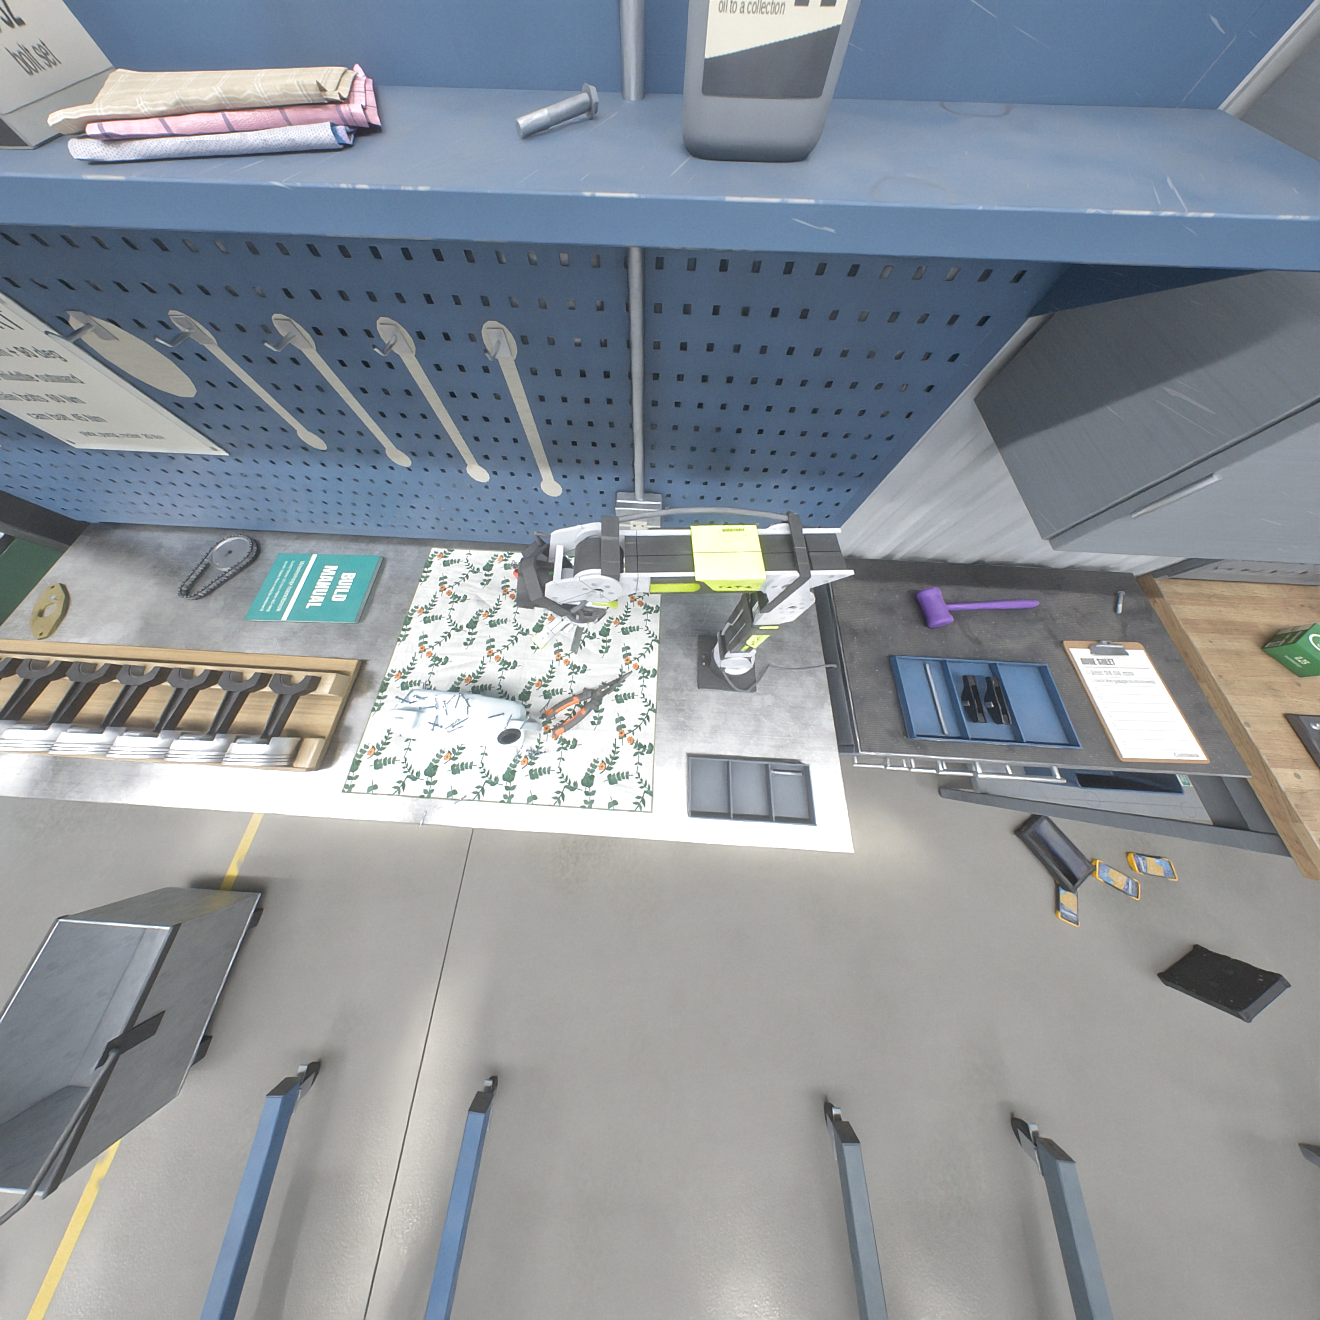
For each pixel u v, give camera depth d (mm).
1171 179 198
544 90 258
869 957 1255
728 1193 1036
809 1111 1103
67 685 721
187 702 662
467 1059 1145
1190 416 285
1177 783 1158
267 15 239
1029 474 406
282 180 190
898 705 729
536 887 1332
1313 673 740
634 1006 1199
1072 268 332
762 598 395
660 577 308
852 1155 966
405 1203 1024
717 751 691
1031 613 818
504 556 872
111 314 424
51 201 202
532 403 502
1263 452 252
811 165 203
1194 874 1361
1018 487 417
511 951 1256
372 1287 966
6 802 1437
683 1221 1014
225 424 571
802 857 1376
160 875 1340
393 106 242
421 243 345
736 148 198
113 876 1338
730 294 369
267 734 635
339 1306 953
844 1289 968
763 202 186
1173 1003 1210
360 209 198
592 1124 1089
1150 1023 1189
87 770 670
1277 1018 1196
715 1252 992
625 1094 1115
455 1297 959
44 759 678
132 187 195
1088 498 349
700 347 420
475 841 1391
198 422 570
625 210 192
